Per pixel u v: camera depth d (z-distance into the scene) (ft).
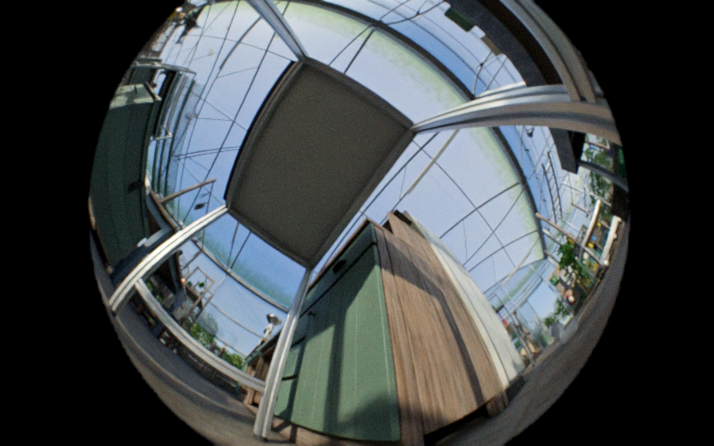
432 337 1.101
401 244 2.596
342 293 1.827
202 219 1.722
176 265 3.160
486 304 3.149
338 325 1.415
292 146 2.087
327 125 1.996
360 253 2.116
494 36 0.953
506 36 0.754
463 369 0.868
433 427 0.303
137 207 1.122
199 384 0.916
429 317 1.346
